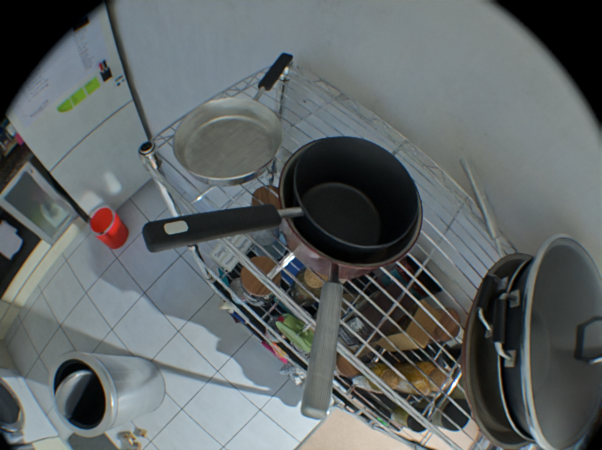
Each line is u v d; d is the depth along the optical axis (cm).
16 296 145.6
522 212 42.8
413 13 29.2
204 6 51.0
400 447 172.3
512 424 27.9
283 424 168.5
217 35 59.1
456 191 52.5
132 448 148.7
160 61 86.3
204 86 83.7
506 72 26.9
